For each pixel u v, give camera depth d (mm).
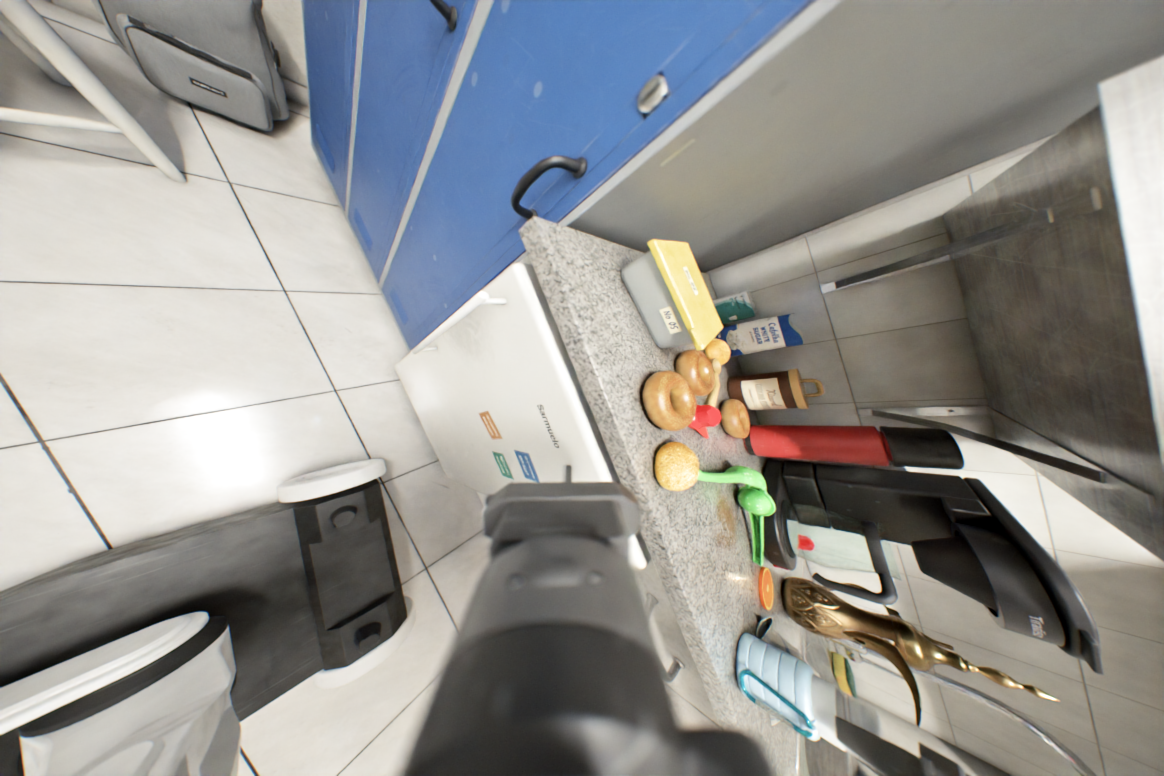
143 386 553
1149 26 205
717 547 374
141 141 548
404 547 798
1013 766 614
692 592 303
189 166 661
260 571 510
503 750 61
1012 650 550
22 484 454
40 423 474
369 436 796
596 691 71
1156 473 233
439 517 879
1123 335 226
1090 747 524
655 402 291
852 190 383
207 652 372
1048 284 281
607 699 70
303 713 606
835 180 339
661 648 434
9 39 489
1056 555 471
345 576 574
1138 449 242
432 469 895
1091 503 311
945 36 173
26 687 314
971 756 663
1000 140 335
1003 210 309
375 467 667
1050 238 264
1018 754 601
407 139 449
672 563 288
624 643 87
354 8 421
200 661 358
